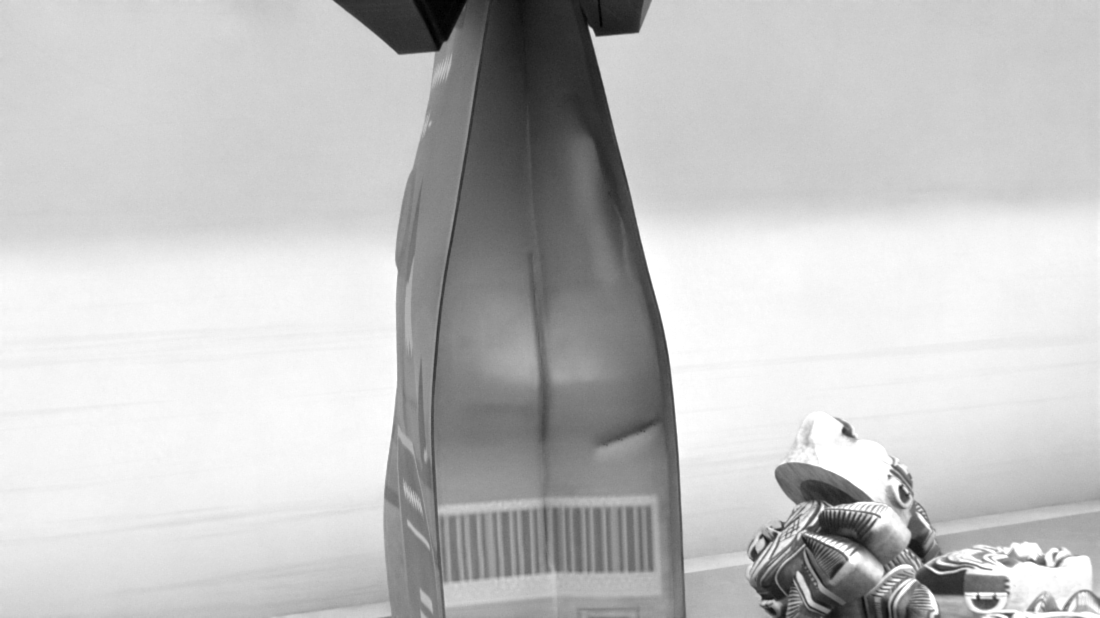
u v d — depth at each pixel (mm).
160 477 899
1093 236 1182
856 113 1092
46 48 870
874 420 1101
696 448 1043
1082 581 839
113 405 888
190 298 905
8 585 865
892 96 1104
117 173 887
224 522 914
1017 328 1152
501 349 470
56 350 875
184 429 904
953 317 1128
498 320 471
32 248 869
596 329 471
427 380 469
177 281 902
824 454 857
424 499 486
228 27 912
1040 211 1160
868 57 1096
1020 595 833
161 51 896
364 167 947
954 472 1130
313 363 935
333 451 941
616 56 1015
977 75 1135
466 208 468
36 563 871
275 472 927
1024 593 833
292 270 929
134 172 891
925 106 1116
